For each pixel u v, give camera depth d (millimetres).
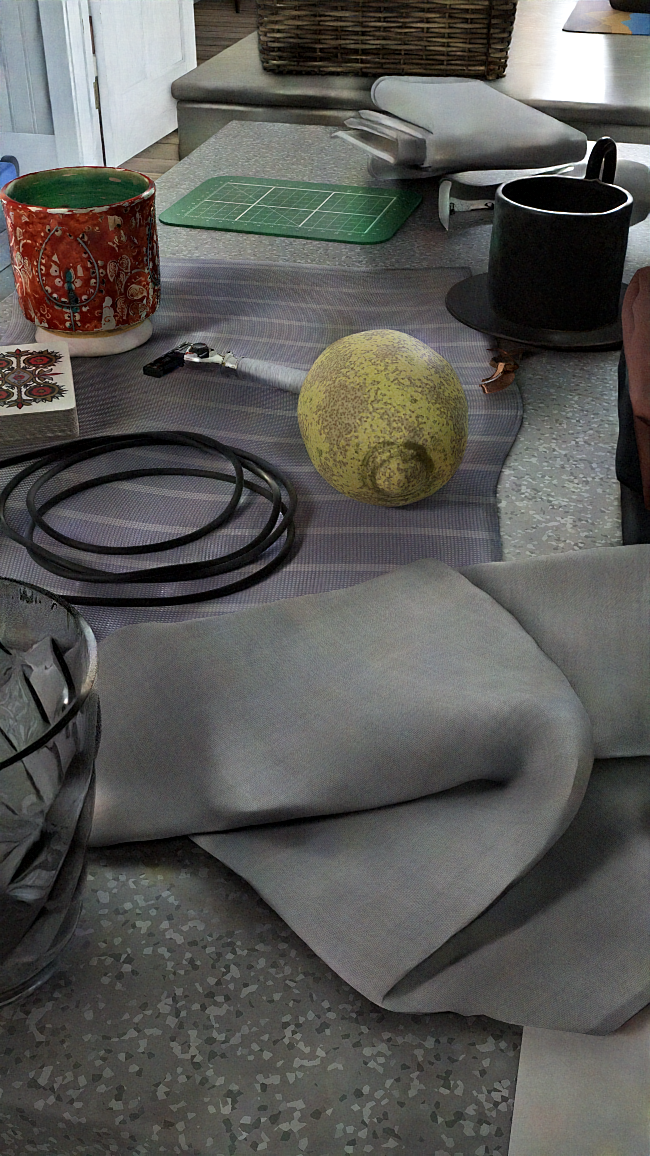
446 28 1241
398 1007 317
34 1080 306
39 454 580
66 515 537
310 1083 305
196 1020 320
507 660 413
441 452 506
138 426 610
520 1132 293
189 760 380
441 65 1264
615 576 463
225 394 641
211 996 326
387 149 872
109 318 665
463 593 453
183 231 872
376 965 322
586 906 350
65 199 698
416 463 499
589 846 369
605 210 720
